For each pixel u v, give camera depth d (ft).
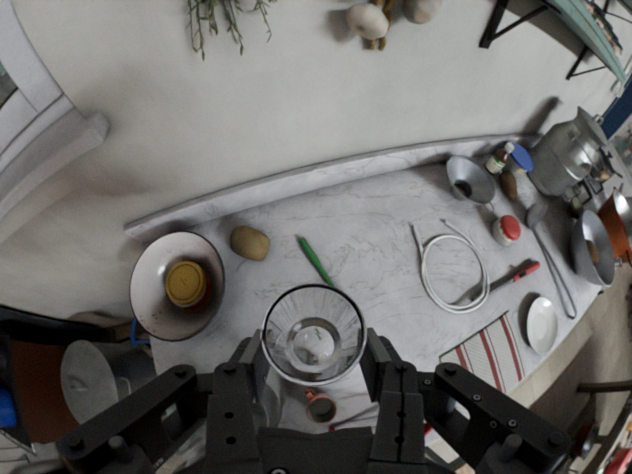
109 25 0.393
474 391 0.178
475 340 1.259
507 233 1.384
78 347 1.965
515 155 1.564
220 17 0.556
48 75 0.459
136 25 0.450
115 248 1.601
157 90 0.725
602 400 2.249
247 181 1.479
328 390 1.212
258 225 1.607
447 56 0.881
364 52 0.835
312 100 1.042
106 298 2.482
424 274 1.438
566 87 1.033
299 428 1.127
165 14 0.465
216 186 1.420
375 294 1.415
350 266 1.486
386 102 1.154
